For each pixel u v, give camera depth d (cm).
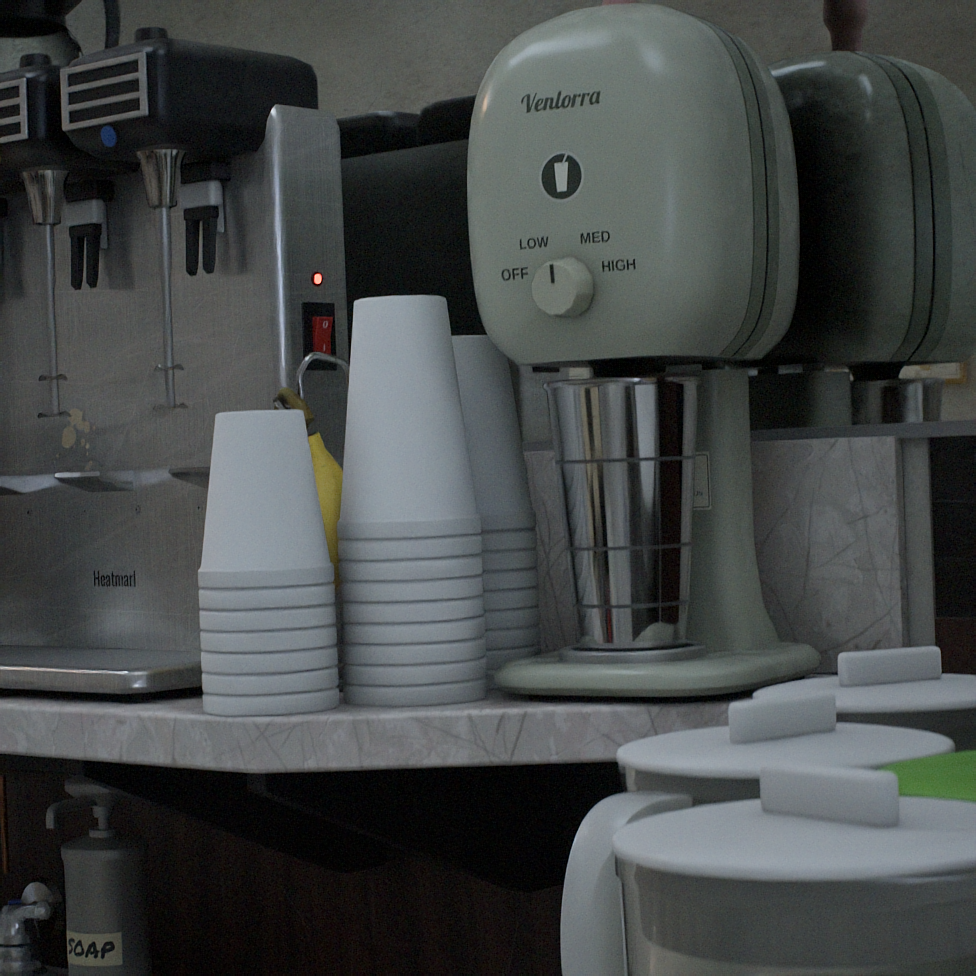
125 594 178.7
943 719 121.7
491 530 156.6
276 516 145.6
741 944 75.6
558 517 172.5
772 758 98.7
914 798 85.7
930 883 74.7
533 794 171.7
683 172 140.6
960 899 75.1
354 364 150.2
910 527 154.9
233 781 173.1
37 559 185.3
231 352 170.4
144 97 159.9
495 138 145.5
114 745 152.4
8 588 187.7
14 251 185.9
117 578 179.2
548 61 144.3
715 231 141.8
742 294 145.6
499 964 178.5
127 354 177.6
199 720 147.2
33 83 168.3
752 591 155.7
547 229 143.5
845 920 74.4
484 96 147.0
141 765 166.2
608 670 144.0
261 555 145.1
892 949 73.7
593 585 146.5
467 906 180.3
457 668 148.2
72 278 178.2
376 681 147.9
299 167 169.0
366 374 149.1
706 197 141.3
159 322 175.2
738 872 74.6
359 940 187.8
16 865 215.6
